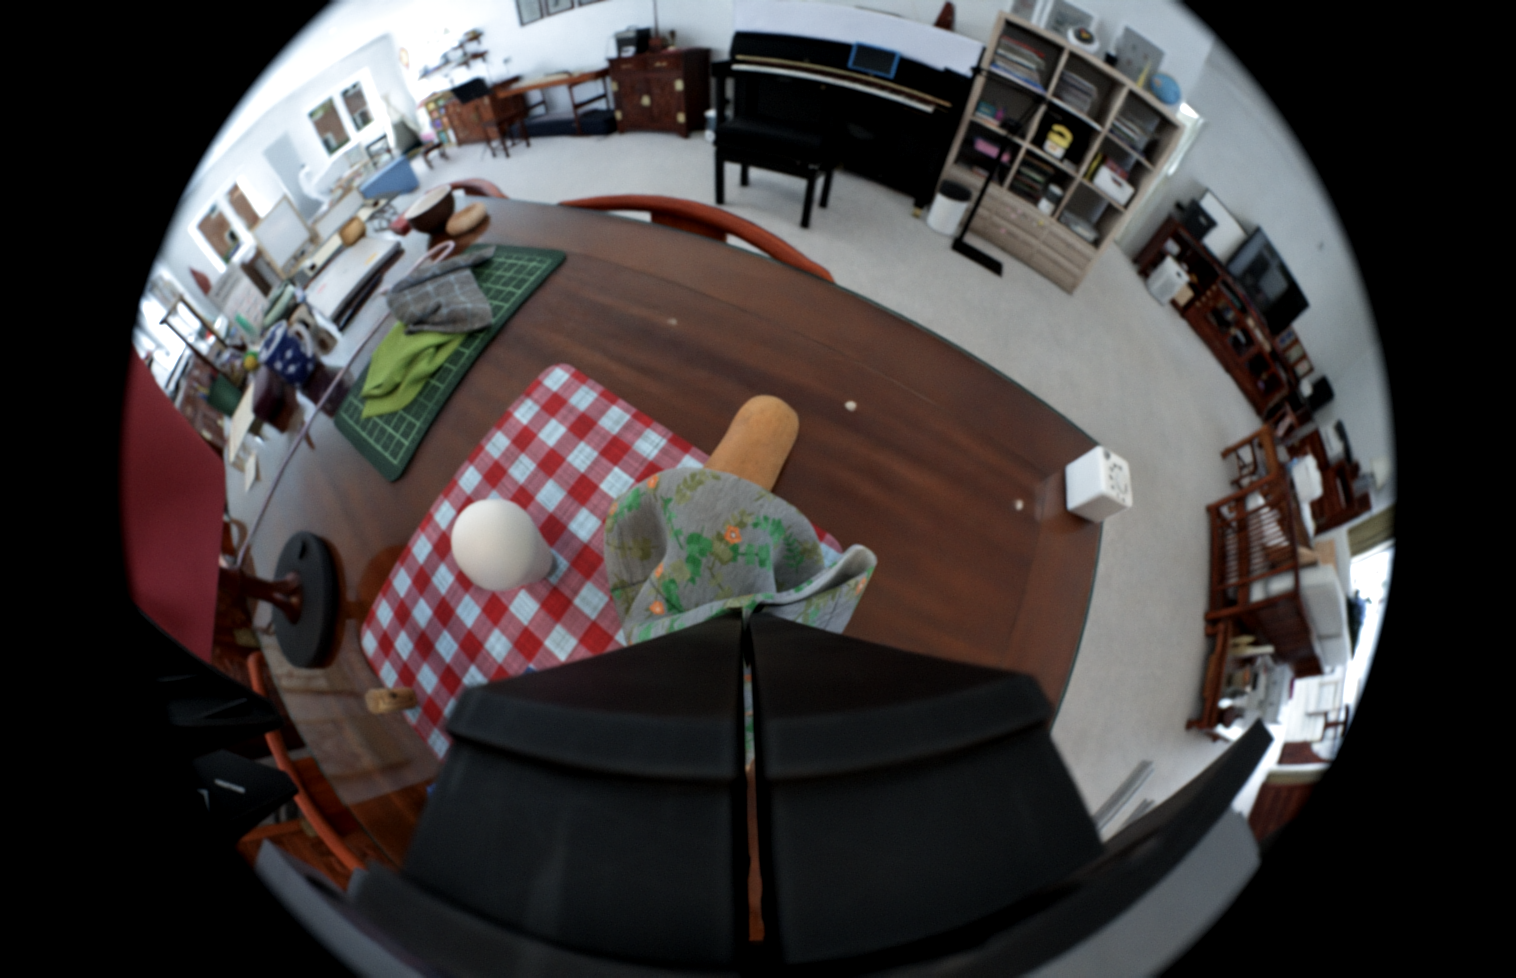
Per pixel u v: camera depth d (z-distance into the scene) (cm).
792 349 36.8
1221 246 129.0
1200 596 107.1
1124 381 153.9
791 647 5.5
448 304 32.6
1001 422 35.2
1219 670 78.2
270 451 29.3
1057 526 31.3
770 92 165.5
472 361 34.3
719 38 152.8
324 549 24.5
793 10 102.7
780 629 7.5
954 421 34.9
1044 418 36.0
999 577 29.4
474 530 17.6
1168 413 150.5
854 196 191.2
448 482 30.0
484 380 34.4
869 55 114.4
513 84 198.9
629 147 217.2
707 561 22.7
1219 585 108.9
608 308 38.2
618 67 168.5
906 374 36.5
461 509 28.4
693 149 212.8
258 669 18.2
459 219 43.3
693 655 5.0
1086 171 111.6
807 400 34.7
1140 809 17.1
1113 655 99.5
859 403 34.9
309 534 23.7
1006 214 163.8
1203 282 169.8
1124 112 64.4
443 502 28.5
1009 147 146.5
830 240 169.0
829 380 35.7
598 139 229.3
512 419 31.9
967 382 36.8
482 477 29.7
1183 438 144.8
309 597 21.0
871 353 37.2
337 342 37.5
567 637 25.5
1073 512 30.9
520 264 40.5
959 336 149.4
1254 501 88.9
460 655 23.8
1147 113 62.7
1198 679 90.0
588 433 31.7
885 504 31.4
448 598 25.5
